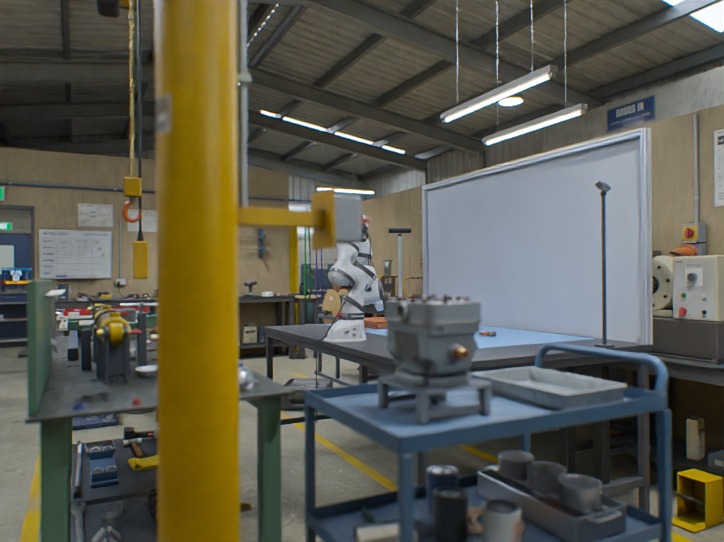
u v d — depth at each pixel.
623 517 1.521
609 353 1.708
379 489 3.064
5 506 2.871
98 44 7.353
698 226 3.140
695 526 2.564
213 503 1.147
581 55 6.939
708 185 3.157
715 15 6.007
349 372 6.817
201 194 1.140
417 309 1.387
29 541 2.484
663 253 3.401
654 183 3.452
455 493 1.490
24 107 8.746
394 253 6.272
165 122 1.146
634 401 1.448
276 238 8.543
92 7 6.318
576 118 8.039
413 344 1.414
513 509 1.373
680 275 2.750
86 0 6.138
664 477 1.491
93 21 6.669
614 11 6.174
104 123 11.237
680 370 2.651
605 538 1.483
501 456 1.807
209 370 1.144
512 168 3.440
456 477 1.626
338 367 6.179
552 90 7.603
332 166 13.664
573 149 2.996
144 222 7.690
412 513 1.132
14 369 7.225
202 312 1.139
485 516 1.378
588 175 2.938
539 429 1.300
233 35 1.206
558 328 3.125
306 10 6.975
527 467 1.677
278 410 1.704
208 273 1.144
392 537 1.440
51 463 1.431
